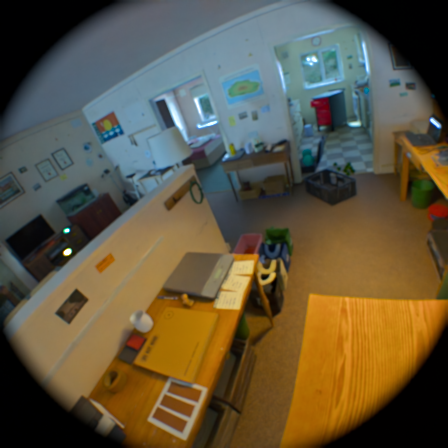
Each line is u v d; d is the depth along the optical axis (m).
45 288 0.865
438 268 1.466
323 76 5.525
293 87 5.926
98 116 4.218
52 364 0.777
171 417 0.722
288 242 2.153
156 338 1.034
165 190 1.470
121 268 1.145
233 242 2.795
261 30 2.455
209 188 4.715
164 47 2.667
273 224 2.830
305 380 0.527
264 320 1.761
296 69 5.609
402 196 2.297
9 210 3.084
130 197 4.928
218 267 1.307
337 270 1.914
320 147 3.350
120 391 0.865
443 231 1.601
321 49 5.131
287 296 1.877
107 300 1.040
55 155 3.793
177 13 1.739
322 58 5.257
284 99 2.872
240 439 1.111
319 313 0.672
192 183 1.676
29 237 3.190
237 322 1.108
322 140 3.502
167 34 2.219
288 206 3.067
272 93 2.893
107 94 3.822
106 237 1.096
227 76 2.959
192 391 0.789
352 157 3.678
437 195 2.174
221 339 0.948
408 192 2.412
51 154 3.722
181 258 1.591
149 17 1.603
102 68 2.430
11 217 3.110
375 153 2.830
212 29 2.623
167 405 0.766
